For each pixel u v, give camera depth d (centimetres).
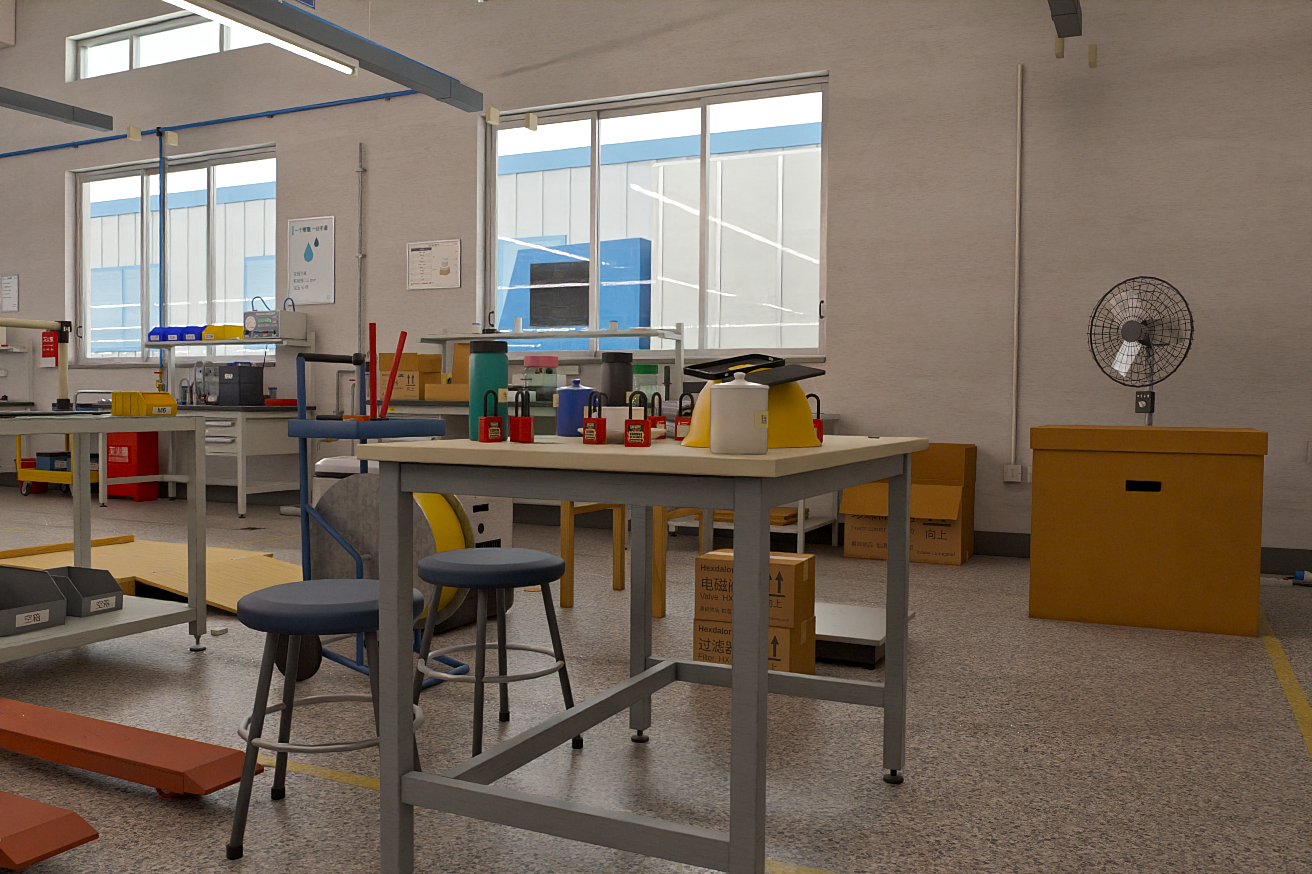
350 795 217.4
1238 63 514.5
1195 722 272.0
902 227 587.8
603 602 429.9
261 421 730.5
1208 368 524.3
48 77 894.1
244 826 187.3
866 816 209.3
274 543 591.1
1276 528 513.3
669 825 152.7
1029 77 556.7
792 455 147.4
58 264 893.8
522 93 690.9
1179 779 230.2
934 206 579.9
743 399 147.6
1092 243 545.9
